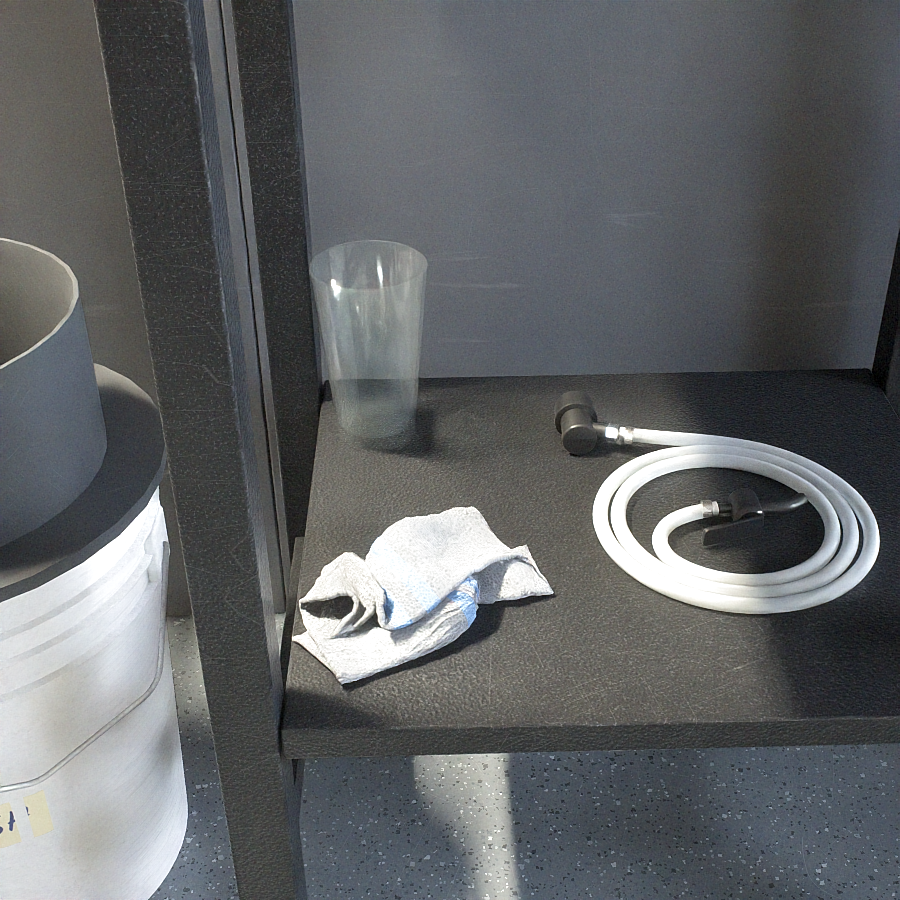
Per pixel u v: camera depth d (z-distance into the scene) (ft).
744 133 3.423
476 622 2.772
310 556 2.972
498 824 3.551
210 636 2.370
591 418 3.332
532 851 3.472
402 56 3.291
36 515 2.635
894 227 3.582
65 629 2.710
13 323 3.054
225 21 3.234
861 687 2.591
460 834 3.523
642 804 3.604
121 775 3.054
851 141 3.442
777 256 3.623
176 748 3.363
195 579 2.295
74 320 2.653
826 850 3.463
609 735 2.534
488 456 3.313
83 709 2.852
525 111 3.378
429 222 3.544
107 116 3.361
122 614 2.867
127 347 3.739
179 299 1.989
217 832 3.539
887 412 3.469
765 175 3.490
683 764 3.726
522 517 3.089
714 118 3.399
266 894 2.778
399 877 3.406
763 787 3.650
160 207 1.906
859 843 3.481
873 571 2.901
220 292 1.986
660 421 3.445
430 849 3.482
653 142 3.432
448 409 3.510
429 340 3.748
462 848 3.483
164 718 3.212
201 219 1.917
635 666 2.651
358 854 3.471
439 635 2.667
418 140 3.415
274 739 2.521
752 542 2.996
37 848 2.965
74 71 3.295
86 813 3.006
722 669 2.640
